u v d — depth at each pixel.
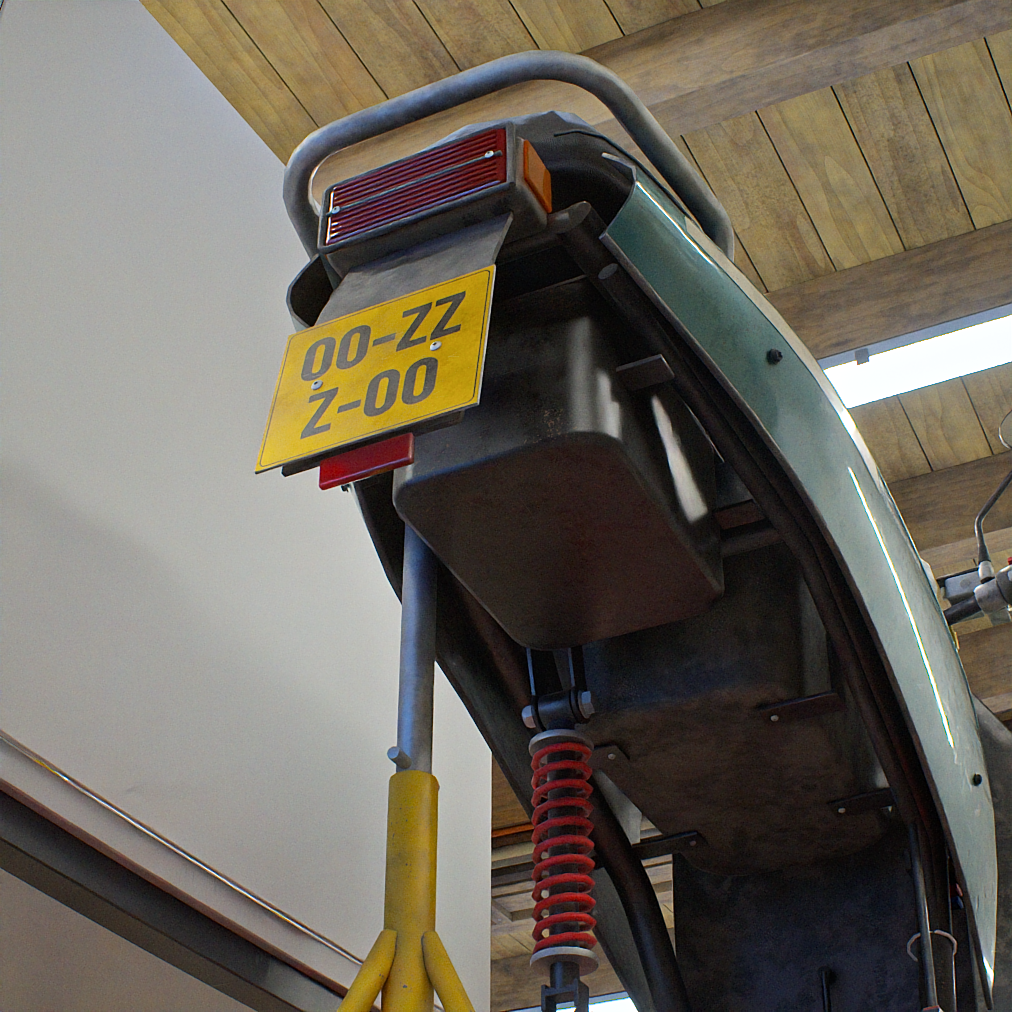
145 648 1.481
